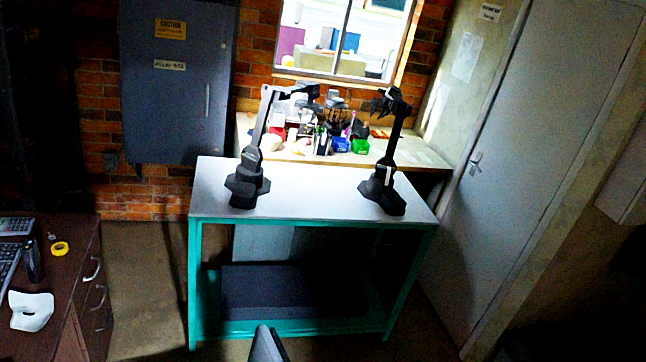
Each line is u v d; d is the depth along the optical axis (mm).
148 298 2084
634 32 1271
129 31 1746
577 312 2004
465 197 2223
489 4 2033
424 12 2337
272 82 2340
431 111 2567
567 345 1753
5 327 994
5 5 1166
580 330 2168
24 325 1015
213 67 1946
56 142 2182
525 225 1785
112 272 2180
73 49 1940
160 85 1924
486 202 2053
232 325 1886
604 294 1987
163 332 1922
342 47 2432
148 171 2447
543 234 1662
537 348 1698
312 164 2008
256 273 2093
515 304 1794
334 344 2088
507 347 1796
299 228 2230
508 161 1909
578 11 1509
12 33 1479
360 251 2581
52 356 969
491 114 2038
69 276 1218
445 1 2330
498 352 1983
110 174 2388
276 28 2173
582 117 1503
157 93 1942
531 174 1763
